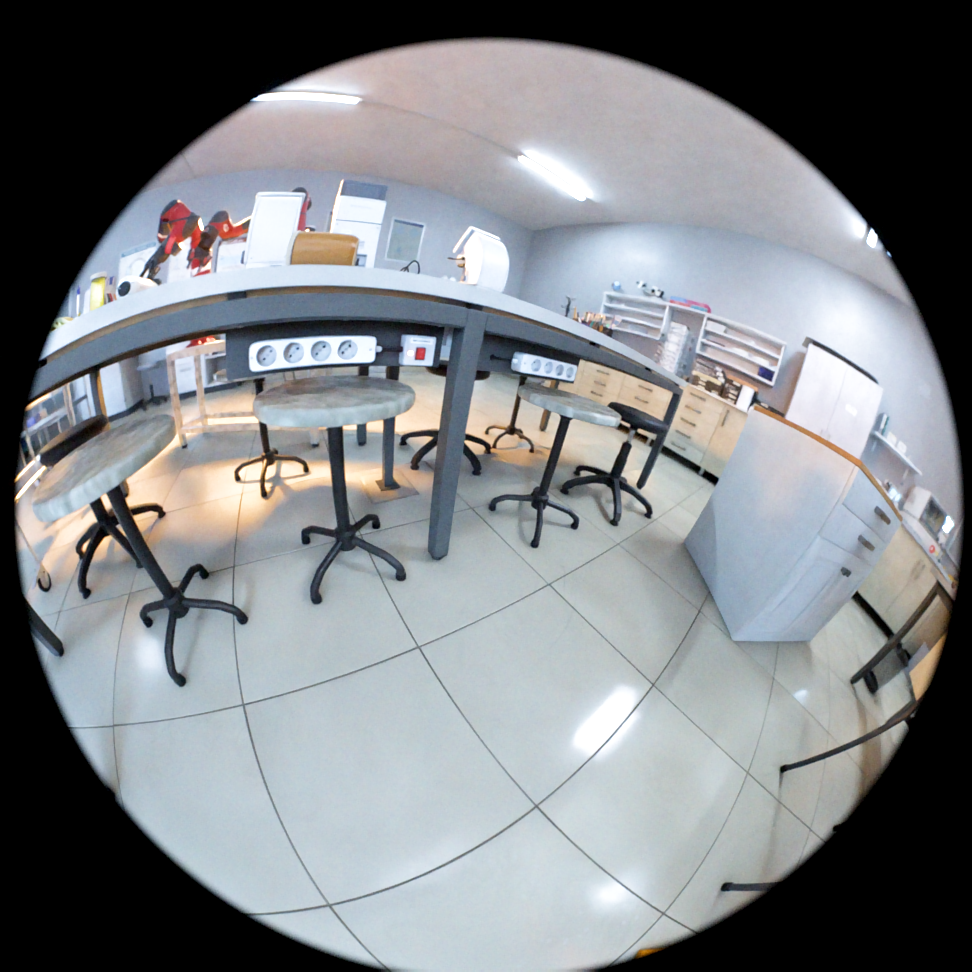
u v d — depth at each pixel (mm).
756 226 1059
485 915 133
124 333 122
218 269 1588
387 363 540
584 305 3489
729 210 1101
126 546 426
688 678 626
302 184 1459
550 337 641
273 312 291
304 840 192
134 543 274
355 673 531
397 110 672
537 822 319
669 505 1623
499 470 1516
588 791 376
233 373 350
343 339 425
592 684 609
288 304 299
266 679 440
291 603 626
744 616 732
